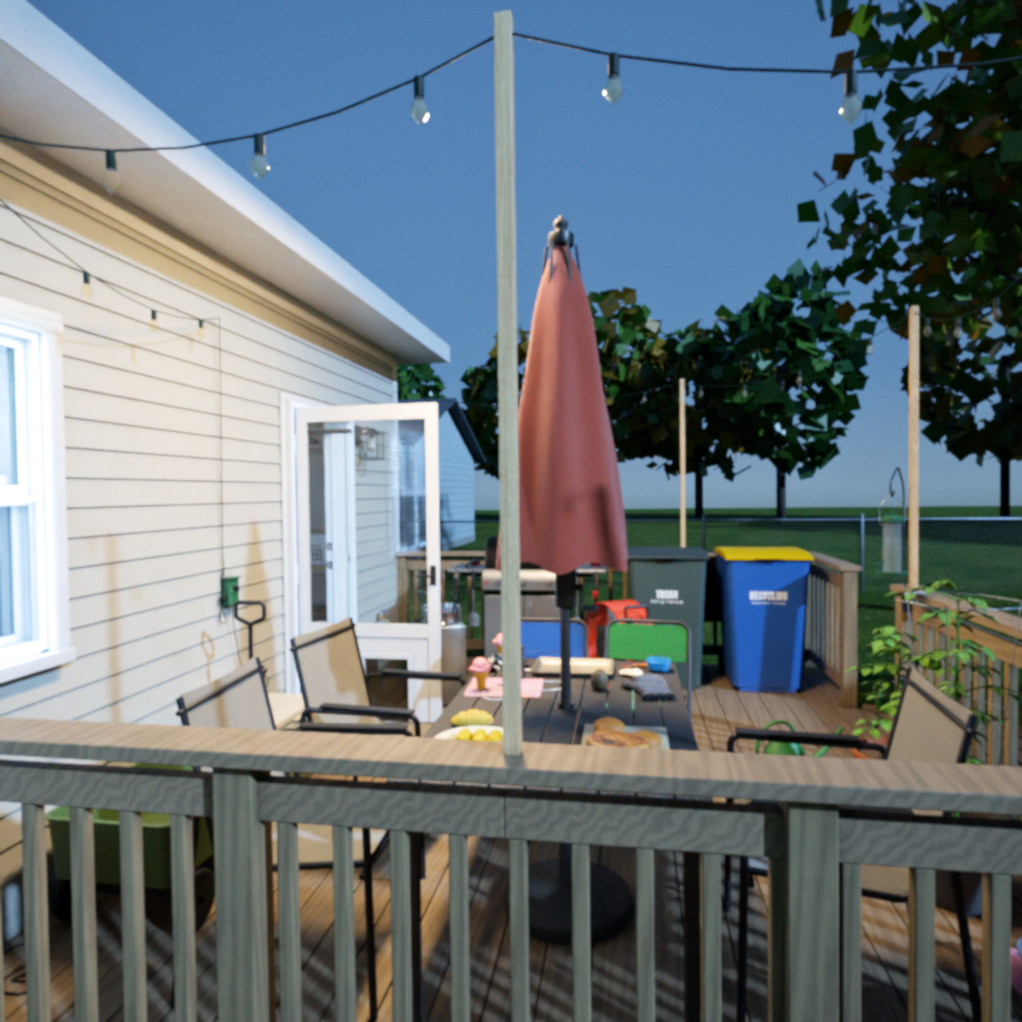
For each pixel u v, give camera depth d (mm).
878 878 1936
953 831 1243
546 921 2315
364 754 1401
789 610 5008
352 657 3255
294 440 4262
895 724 2274
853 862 1273
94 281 2751
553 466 2262
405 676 3273
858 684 5718
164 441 3155
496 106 1354
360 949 2272
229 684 2297
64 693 2589
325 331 4868
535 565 5340
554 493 2259
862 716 4519
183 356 3290
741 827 1305
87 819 1560
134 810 1519
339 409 4219
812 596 5573
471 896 2559
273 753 1413
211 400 3516
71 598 2626
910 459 3611
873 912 2433
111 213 2834
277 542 4173
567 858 2469
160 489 3127
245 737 1508
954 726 1879
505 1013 1982
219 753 1426
